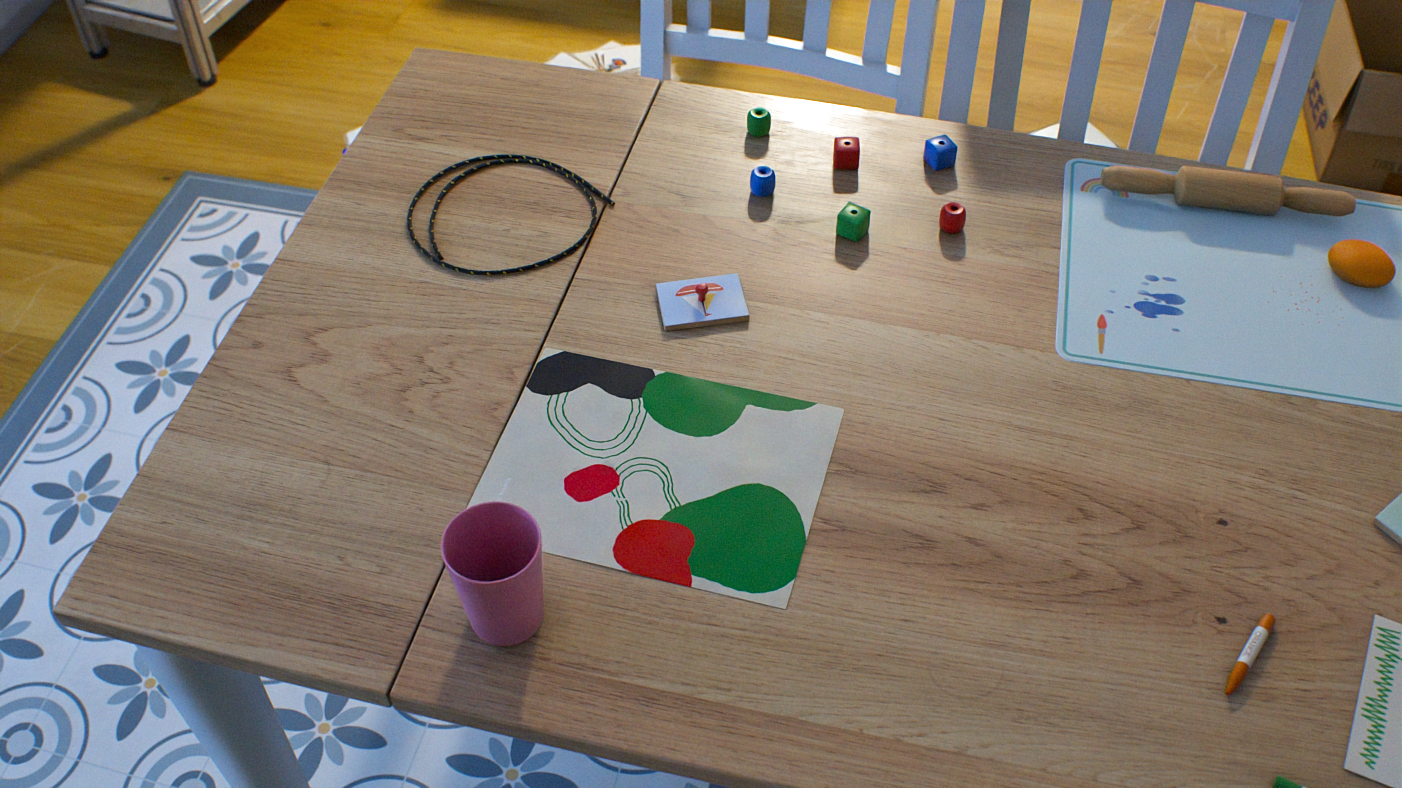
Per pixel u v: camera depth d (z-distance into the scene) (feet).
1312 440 3.903
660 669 3.439
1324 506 3.747
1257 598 3.553
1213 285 4.313
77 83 9.265
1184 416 3.966
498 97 4.991
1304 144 8.700
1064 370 4.088
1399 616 3.507
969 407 3.995
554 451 3.898
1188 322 4.206
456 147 4.803
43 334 7.666
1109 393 4.027
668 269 4.384
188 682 3.959
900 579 3.608
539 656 3.466
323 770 5.905
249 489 3.820
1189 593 3.567
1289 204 4.477
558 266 4.398
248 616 3.546
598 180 4.675
